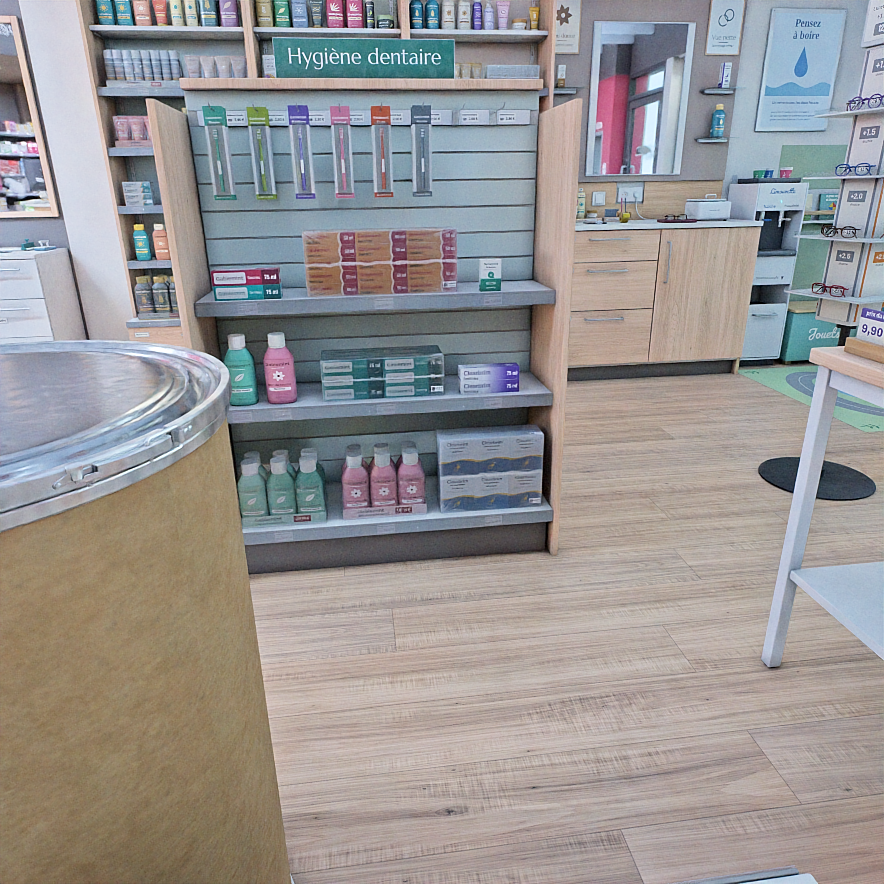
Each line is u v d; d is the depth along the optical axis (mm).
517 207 2009
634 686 1533
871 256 2213
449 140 1918
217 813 714
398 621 1779
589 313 3766
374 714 1464
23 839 546
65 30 3373
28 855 552
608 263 3678
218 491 677
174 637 617
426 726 1429
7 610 490
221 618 691
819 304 2391
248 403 1887
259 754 810
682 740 1381
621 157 3920
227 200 1896
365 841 1178
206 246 1934
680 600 1848
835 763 1321
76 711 547
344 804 1250
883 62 2061
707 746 1366
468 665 1610
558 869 1124
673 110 3864
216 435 675
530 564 2038
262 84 1779
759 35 3814
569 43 3671
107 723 571
